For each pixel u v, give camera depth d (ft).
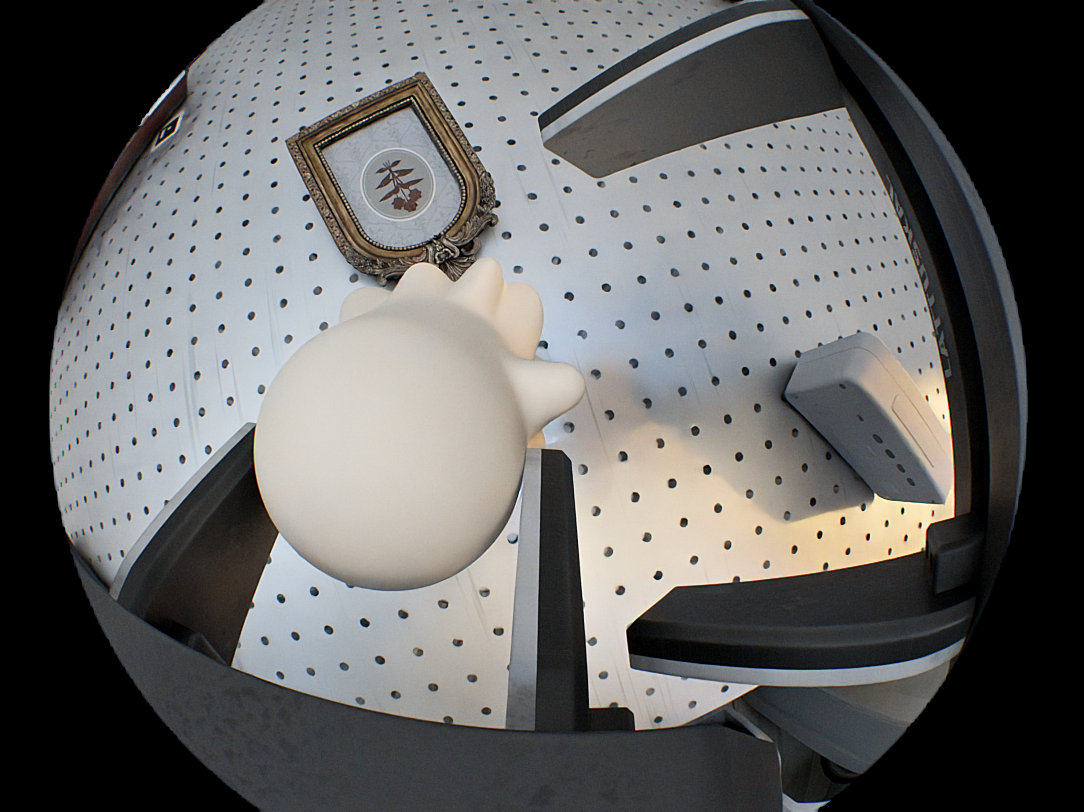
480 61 1.027
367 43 1.005
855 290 1.040
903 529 0.961
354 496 0.201
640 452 0.911
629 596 0.868
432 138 0.855
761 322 0.985
